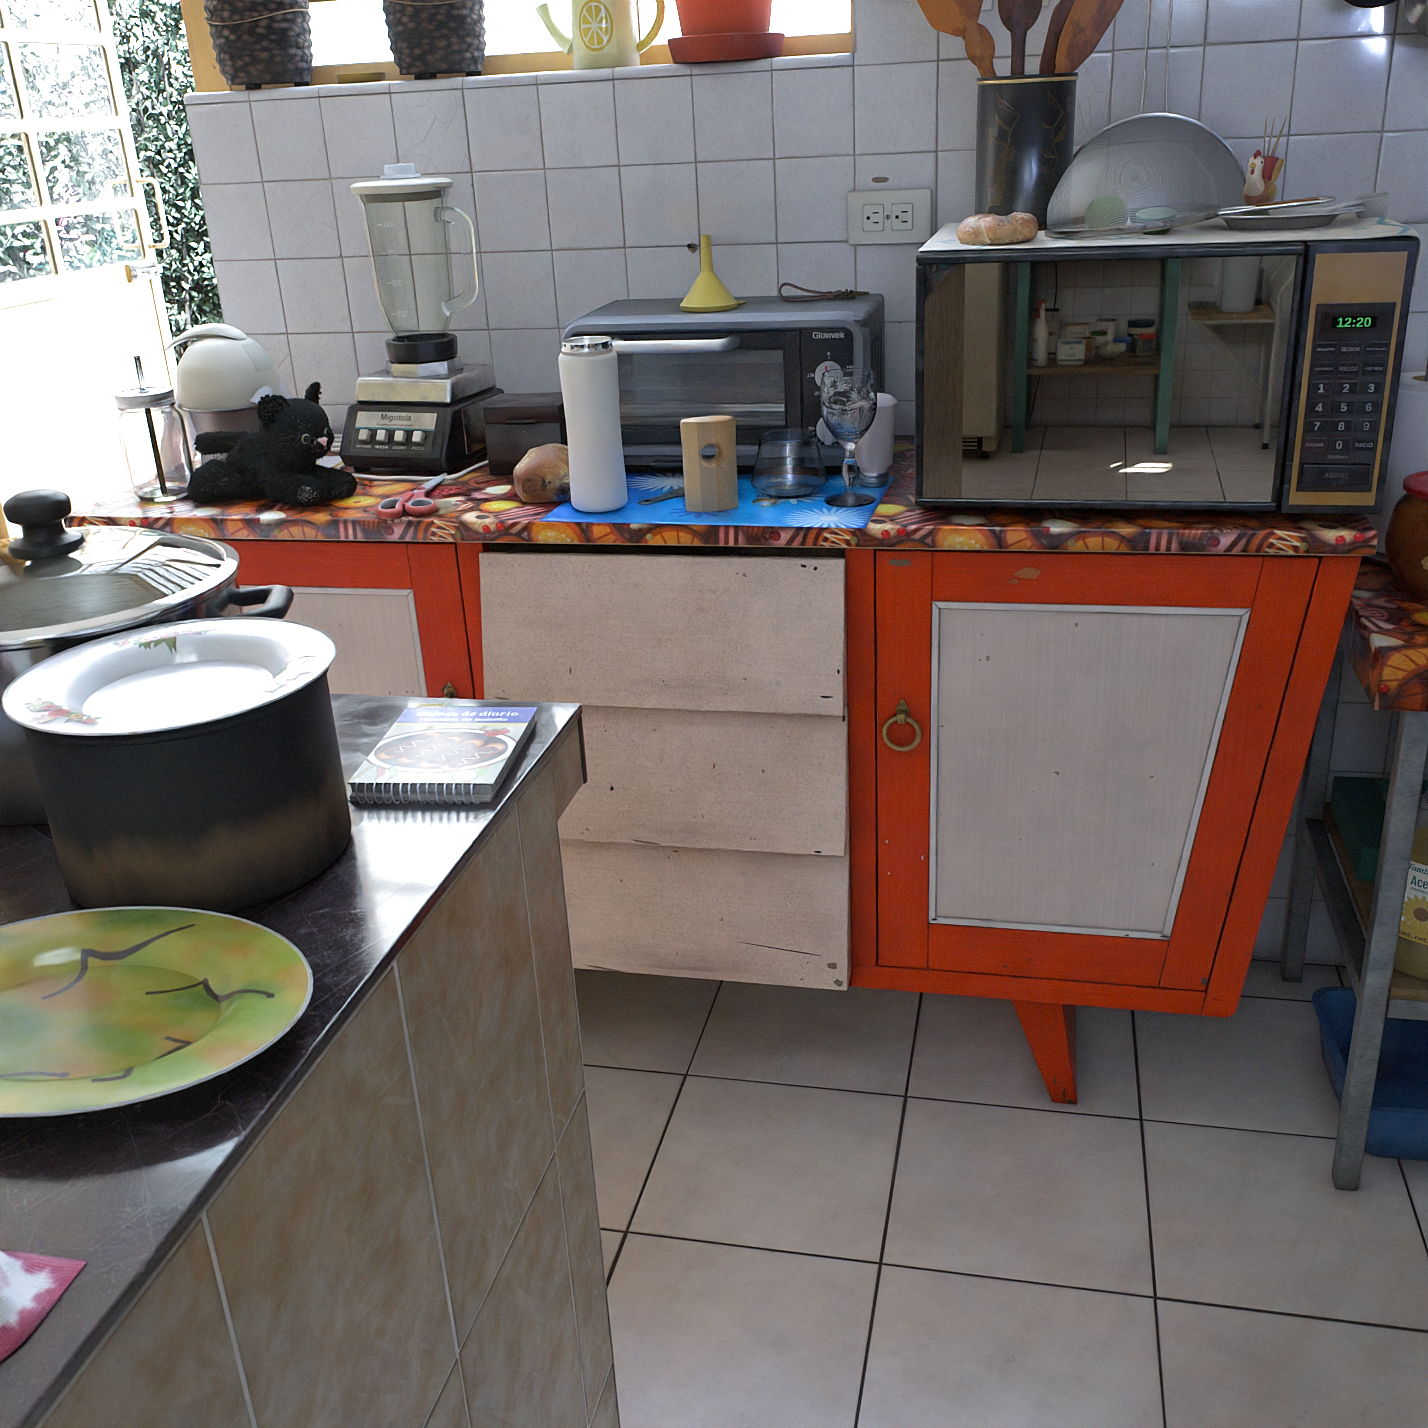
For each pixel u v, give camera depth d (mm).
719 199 1976
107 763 785
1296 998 2153
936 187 1911
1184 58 1788
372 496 1845
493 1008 954
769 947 1827
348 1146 755
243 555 1814
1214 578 1561
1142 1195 1786
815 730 1718
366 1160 777
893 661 1679
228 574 1007
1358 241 1409
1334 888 1895
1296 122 1789
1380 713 2057
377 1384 802
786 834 1752
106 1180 626
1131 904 1741
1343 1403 1492
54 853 917
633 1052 2109
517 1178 1014
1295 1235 1712
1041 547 1572
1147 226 1501
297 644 891
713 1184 1842
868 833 1775
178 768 790
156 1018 731
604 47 1954
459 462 1942
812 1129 1931
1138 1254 1696
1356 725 2071
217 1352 638
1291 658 1576
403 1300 831
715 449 1820
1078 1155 1859
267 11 2012
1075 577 1593
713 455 1826
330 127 2054
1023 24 1621
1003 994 1824
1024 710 1673
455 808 948
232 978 744
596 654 1721
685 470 1677
